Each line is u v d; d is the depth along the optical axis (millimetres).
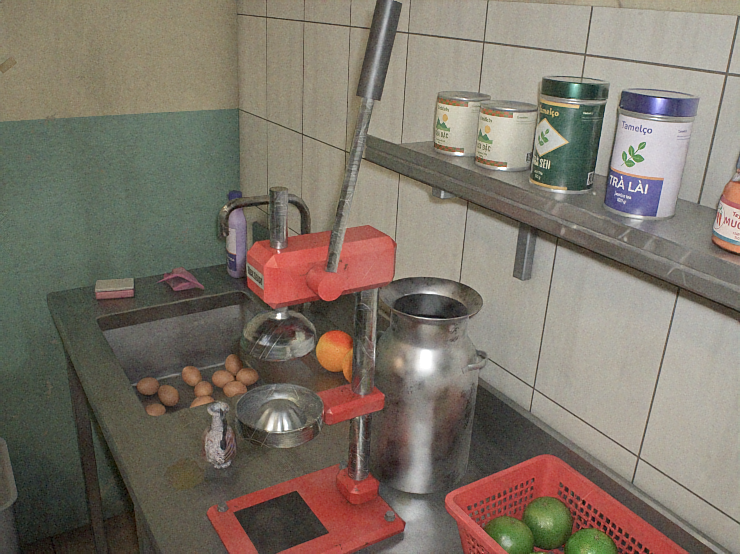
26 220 1721
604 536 890
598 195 792
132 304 1641
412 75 1207
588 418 985
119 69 1715
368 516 976
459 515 888
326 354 1350
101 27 1659
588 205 750
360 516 975
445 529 988
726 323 778
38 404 1903
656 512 886
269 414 867
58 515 2054
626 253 634
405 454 1025
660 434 882
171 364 1720
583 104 753
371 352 914
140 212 1871
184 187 1913
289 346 804
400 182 1294
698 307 806
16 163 1663
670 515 871
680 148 685
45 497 2011
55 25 1604
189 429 1186
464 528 882
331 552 913
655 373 874
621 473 948
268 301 786
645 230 675
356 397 929
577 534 898
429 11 1138
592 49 874
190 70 1810
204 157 1914
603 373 948
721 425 804
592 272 936
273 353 802
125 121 1767
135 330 1637
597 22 860
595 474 968
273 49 1661
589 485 953
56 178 1725
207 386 1621
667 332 848
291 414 873
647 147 685
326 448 1155
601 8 851
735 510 804
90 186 1777
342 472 1008
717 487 821
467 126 938
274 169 1769
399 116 1261
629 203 711
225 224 1403
